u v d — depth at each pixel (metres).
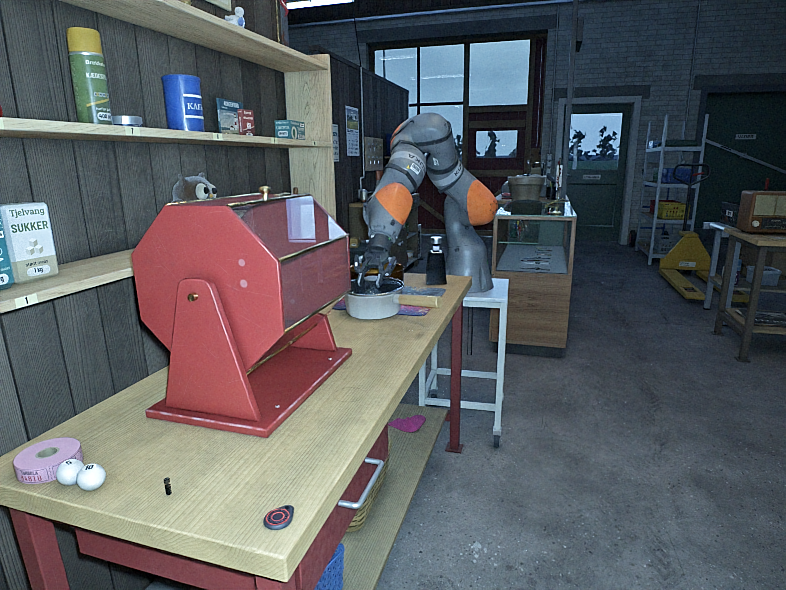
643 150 7.082
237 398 0.863
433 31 7.472
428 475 2.009
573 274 5.544
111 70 1.220
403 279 1.815
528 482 1.955
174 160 1.454
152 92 1.353
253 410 0.861
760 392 2.675
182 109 1.297
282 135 1.846
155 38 1.348
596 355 3.228
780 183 6.908
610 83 6.983
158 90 1.374
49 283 0.937
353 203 4.468
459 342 2.043
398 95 5.677
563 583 1.476
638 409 2.517
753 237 2.995
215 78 1.605
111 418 0.912
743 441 2.208
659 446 2.185
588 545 1.623
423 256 6.685
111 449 0.811
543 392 2.721
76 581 1.210
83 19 1.133
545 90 7.247
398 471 1.707
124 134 1.034
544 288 3.083
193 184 1.348
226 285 0.839
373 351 1.231
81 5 1.106
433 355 2.519
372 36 7.743
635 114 6.983
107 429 0.874
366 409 0.942
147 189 1.364
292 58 1.739
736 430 2.300
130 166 1.301
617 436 2.272
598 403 2.587
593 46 6.925
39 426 1.098
